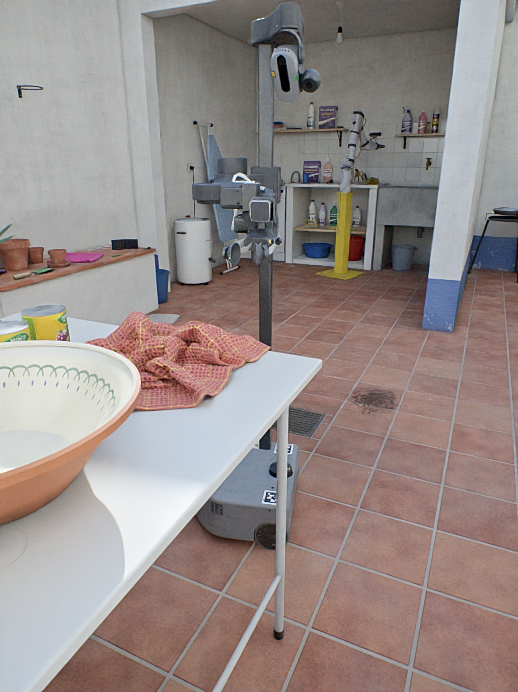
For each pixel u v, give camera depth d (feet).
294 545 4.673
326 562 4.459
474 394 7.720
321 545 4.661
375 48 16.175
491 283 14.976
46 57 9.834
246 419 2.271
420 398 7.598
